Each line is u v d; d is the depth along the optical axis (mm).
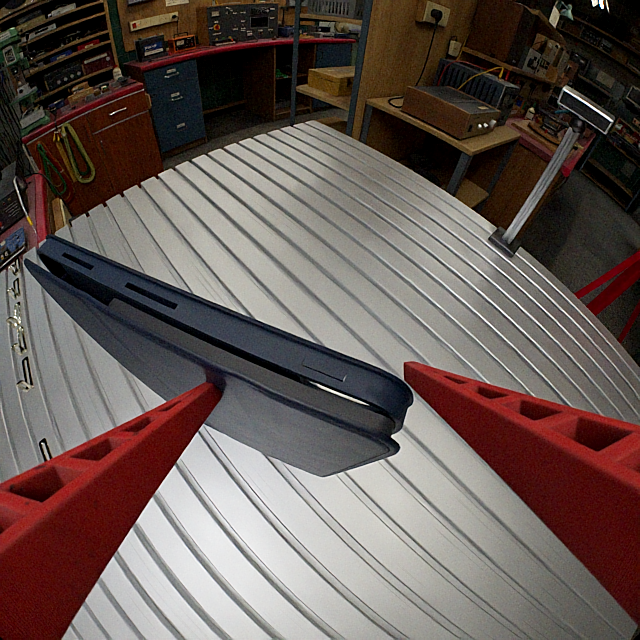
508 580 229
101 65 1302
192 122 2010
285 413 85
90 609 173
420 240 485
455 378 71
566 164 950
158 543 229
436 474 292
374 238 476
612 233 2353
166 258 438
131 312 88
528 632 177
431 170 1321
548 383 363
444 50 889
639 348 1500
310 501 282
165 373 122
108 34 1149
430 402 77
